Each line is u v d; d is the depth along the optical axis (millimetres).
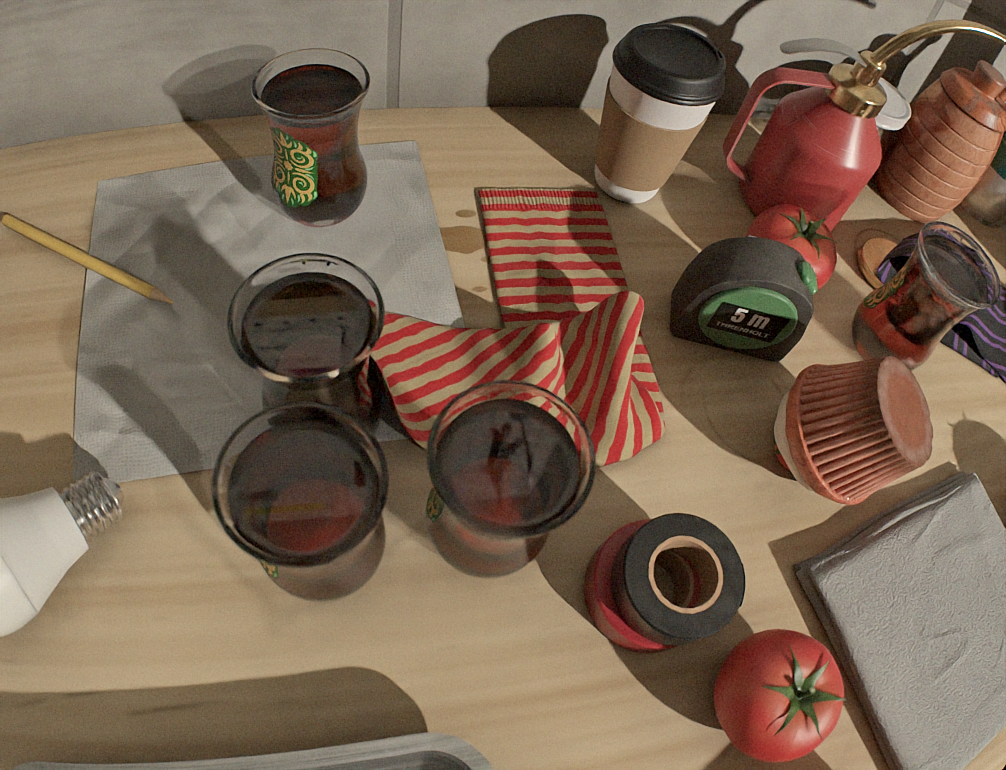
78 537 258
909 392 301
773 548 327
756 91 373
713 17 414
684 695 287
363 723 265
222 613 278
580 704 280
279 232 380
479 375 344
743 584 277
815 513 340
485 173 426
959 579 316
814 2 406
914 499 345
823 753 278
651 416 340
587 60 436
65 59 350
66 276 349
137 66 372
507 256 390
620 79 353
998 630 302
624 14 406
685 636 263
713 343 379
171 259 362
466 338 354
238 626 276
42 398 312
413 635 286
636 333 340
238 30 369
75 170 388
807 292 332
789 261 334
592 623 299
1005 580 317
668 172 403
